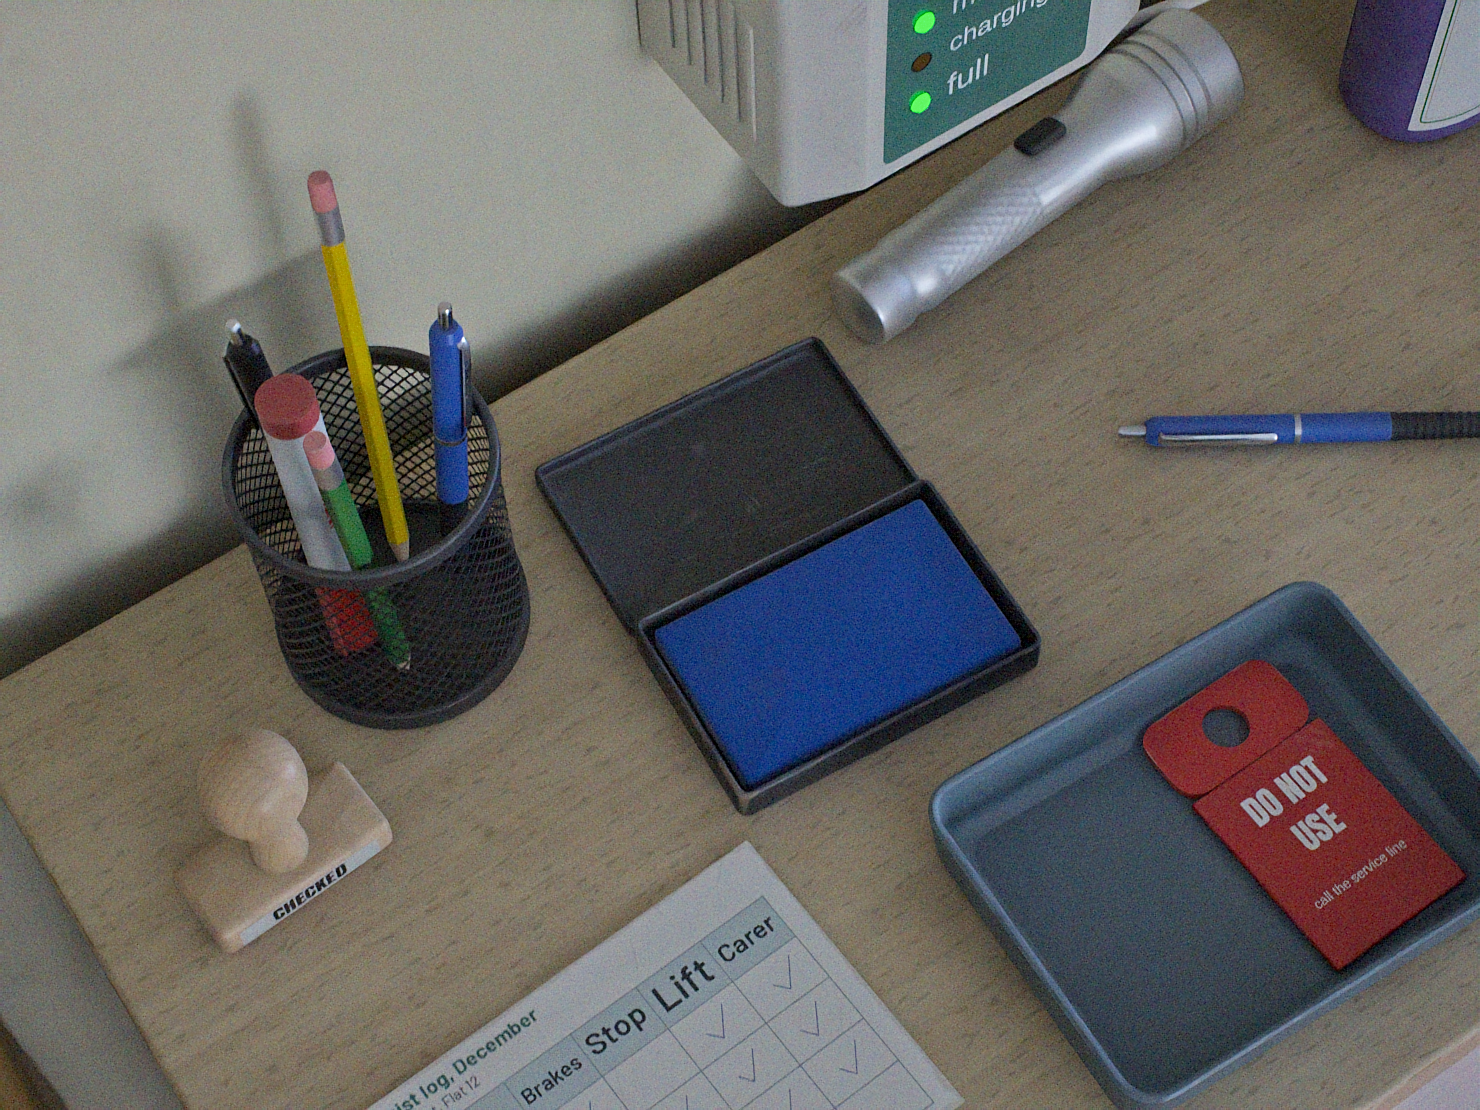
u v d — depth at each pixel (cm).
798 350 89.5
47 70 69.5
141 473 84.8
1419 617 84.1
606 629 84.8
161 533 87.9
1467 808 79.2
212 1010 78.5
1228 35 96.9
